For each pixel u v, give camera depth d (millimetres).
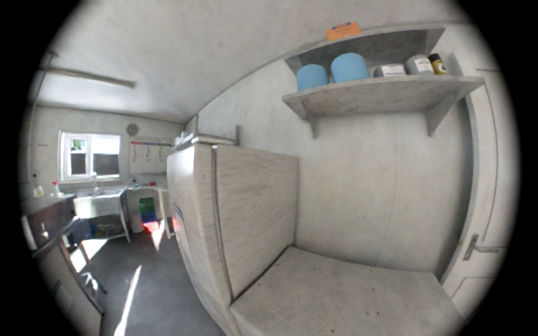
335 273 397
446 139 227
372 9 223
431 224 271
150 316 321
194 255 325
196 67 837
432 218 272
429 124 276
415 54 213
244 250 362
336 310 219
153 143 1826
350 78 346
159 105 1359
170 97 1239
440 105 186
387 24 264
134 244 1050
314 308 247
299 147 774
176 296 613
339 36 375
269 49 727
